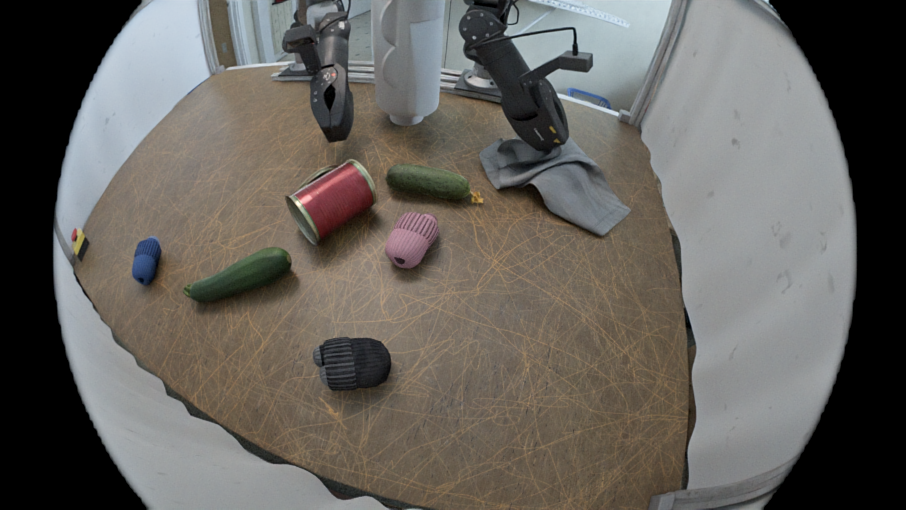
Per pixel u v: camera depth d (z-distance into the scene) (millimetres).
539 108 491
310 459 310
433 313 440
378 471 314
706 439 301
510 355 414
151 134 666
